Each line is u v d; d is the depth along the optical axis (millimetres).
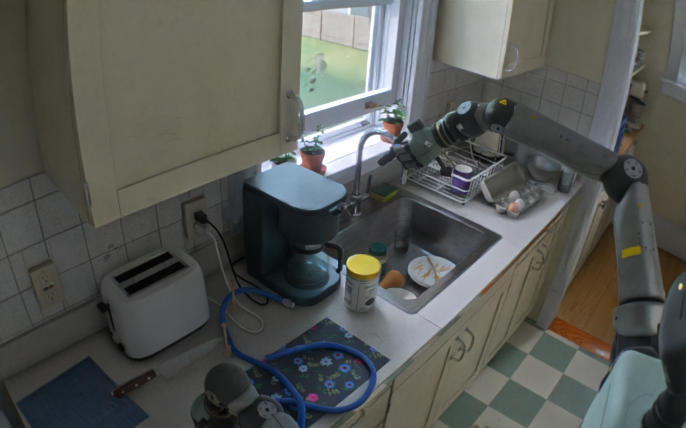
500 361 2460
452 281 1549
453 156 2380
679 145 3109
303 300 1400
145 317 1131
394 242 2061
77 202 837
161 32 767
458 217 1888
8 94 851
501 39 1756
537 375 2372
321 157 1634
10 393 1001
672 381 395
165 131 857
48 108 809
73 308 1176
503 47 1765
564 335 2626
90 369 1131
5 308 1007
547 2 1945
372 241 1934
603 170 865
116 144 790
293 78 1032
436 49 1969
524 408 2187
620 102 1977
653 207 3434
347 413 1110
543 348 2542
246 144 1009
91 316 1215
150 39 757
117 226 1203
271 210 1386
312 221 1290
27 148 938
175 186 914
